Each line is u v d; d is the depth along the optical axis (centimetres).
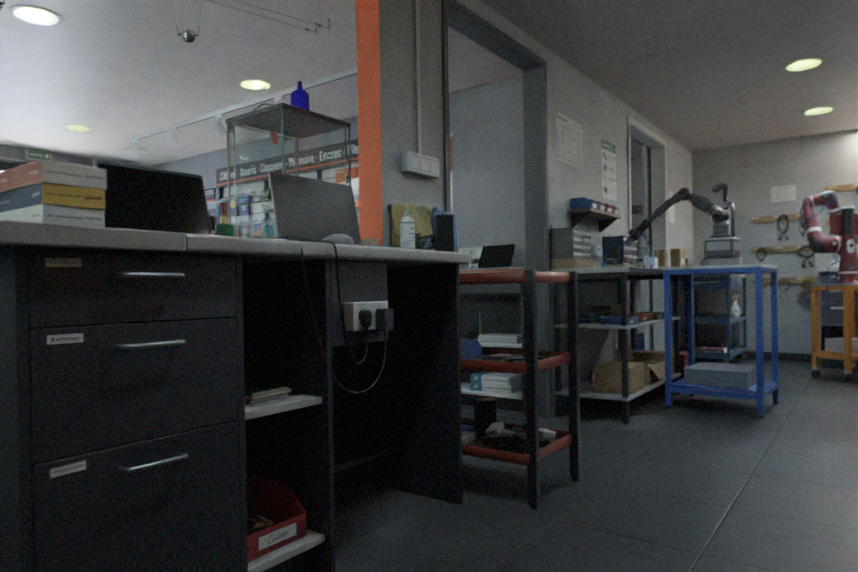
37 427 108.3
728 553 175.4
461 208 440.3
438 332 222.8
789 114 517.7
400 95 250.9
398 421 234.6
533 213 364.3
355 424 246.5
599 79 421.8
